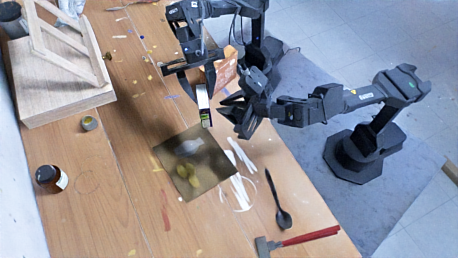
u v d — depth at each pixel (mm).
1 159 806
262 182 936
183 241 850
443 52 2294
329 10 2492
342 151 1108
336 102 691
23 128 1010
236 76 1129
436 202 1745
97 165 953
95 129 1013
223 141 1000
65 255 828
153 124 1026
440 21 2453
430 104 2067
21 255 700
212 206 898
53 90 1017
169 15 736
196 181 924
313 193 922
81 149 978
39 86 1024
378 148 1029
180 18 725
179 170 940
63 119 1029
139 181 931
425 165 1177
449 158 1878
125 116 1039
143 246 842
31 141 988
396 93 768
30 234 784
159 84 1106
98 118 1034
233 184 931
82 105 1022
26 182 896
